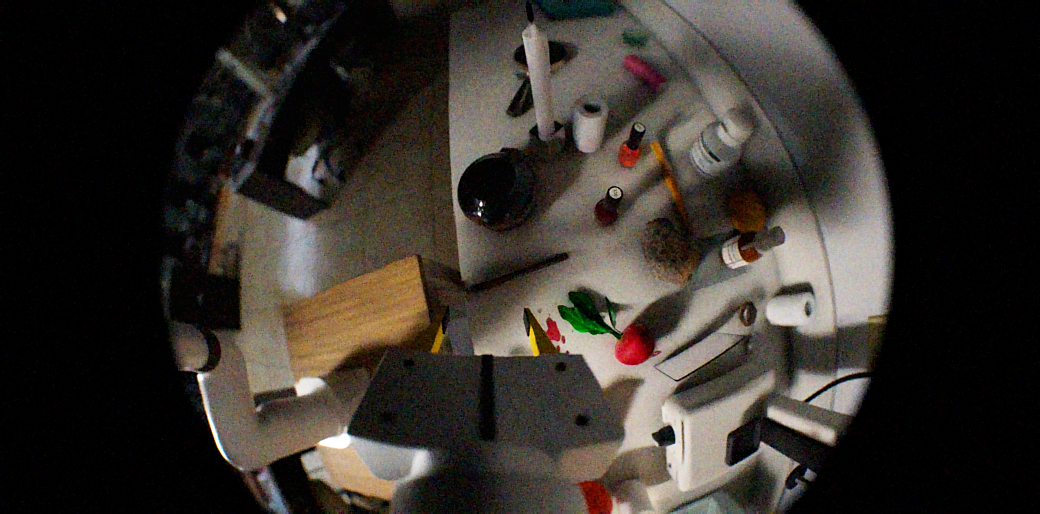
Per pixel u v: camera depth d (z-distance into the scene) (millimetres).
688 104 343
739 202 269
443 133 1505
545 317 304
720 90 290
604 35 408
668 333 277
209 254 1335
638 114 349
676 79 359
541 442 85
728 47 230
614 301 296
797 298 195
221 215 2156
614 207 263
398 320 355
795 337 220
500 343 304
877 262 77
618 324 289
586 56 394
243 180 834
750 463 238
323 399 254
